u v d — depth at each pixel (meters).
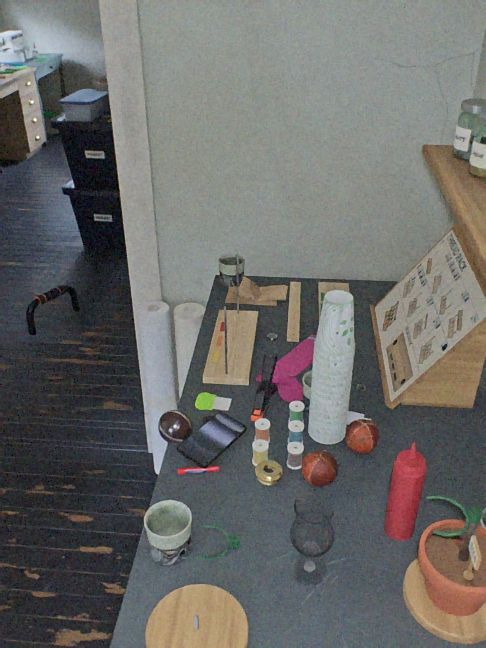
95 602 1.959
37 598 1.972
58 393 2.858
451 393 1.396
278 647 0.941
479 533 0.996
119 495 2.334
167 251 2.069
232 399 1.445
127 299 3.598
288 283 1.927
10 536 2.177
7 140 5.772
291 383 1.473
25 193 5.099
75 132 3.765
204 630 0.947
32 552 2.120
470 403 1.406
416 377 1.376
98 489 2.361
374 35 1.673
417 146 1.815
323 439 1.313
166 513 1.087
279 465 1.234
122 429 2.647
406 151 1.826
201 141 1.866
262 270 2.074
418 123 1.781
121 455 2.515
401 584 1.031
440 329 1.400
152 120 1.847
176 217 2.003
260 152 1.867
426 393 1.403
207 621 0.960
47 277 3.836
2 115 5.653
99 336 3.266
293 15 1.666
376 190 1.895
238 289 1.695
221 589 1.007
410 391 1.374
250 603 1.003
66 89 6.757
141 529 2.200
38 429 2.650
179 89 1.794
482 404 1.425
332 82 1.745
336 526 1.133
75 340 3.234
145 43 1.737
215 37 1.712
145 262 2.078
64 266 3.963
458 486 1.214
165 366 2.146
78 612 1.930
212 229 2.013
